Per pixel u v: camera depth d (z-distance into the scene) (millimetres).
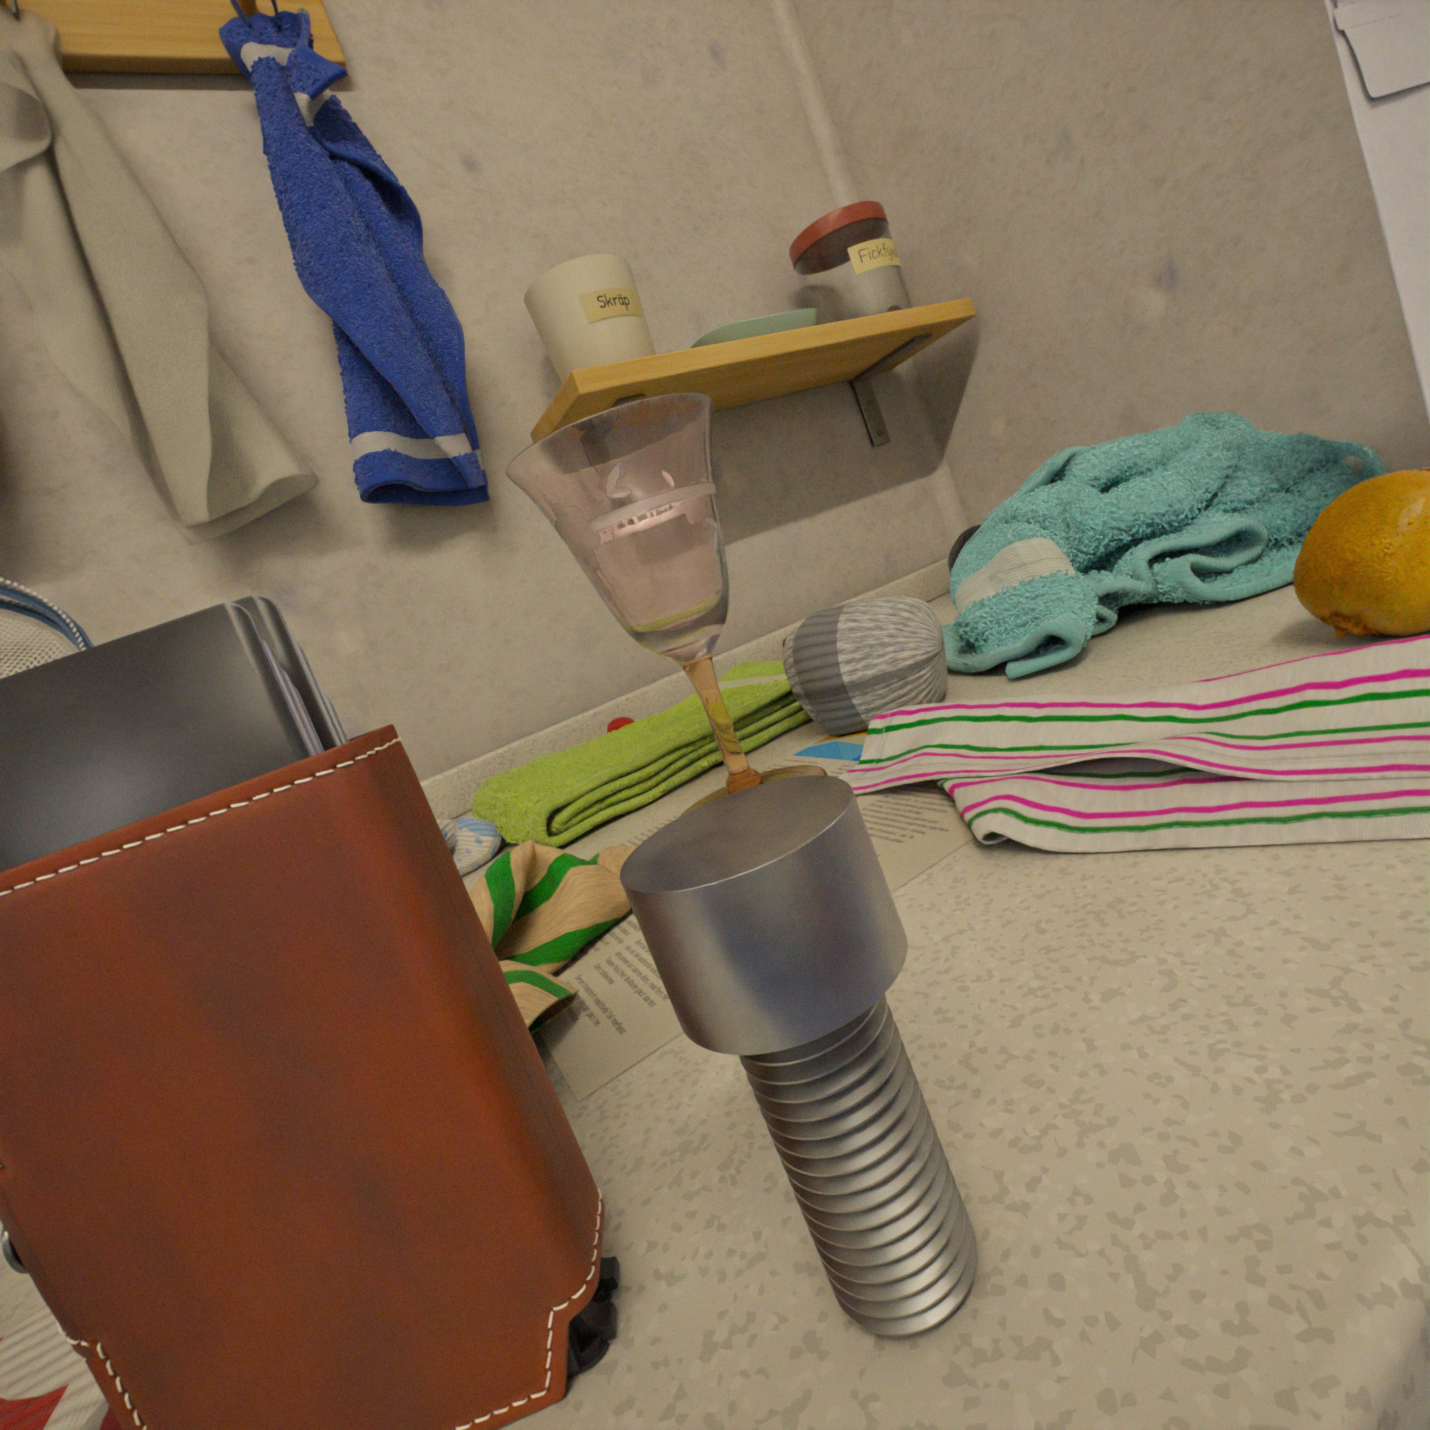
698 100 722
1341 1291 78
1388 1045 103
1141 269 595
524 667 601
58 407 474
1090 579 388
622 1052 170
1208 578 372
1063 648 345
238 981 88
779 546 727
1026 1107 115
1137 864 169
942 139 690
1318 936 128
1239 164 520
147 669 89
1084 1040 124
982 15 622
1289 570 346
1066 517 403
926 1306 87
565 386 525
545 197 640
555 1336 96
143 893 86
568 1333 96
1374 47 278
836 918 78
